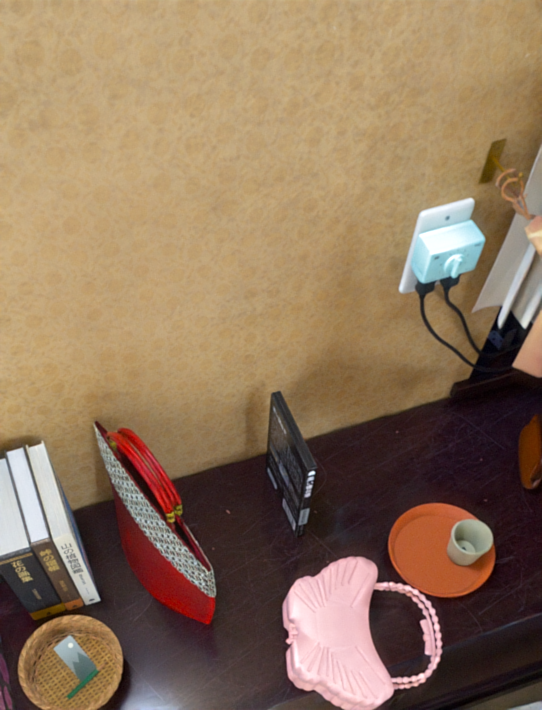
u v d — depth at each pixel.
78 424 0.959
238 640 1.036
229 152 0.684
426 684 1.343
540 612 1.045
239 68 0.617
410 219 0.834
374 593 1.062
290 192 0.746
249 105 0.649
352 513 1.118
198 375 0.952
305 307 0.906
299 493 1.001
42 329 0.797
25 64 0.560
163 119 0.635
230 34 0.591
